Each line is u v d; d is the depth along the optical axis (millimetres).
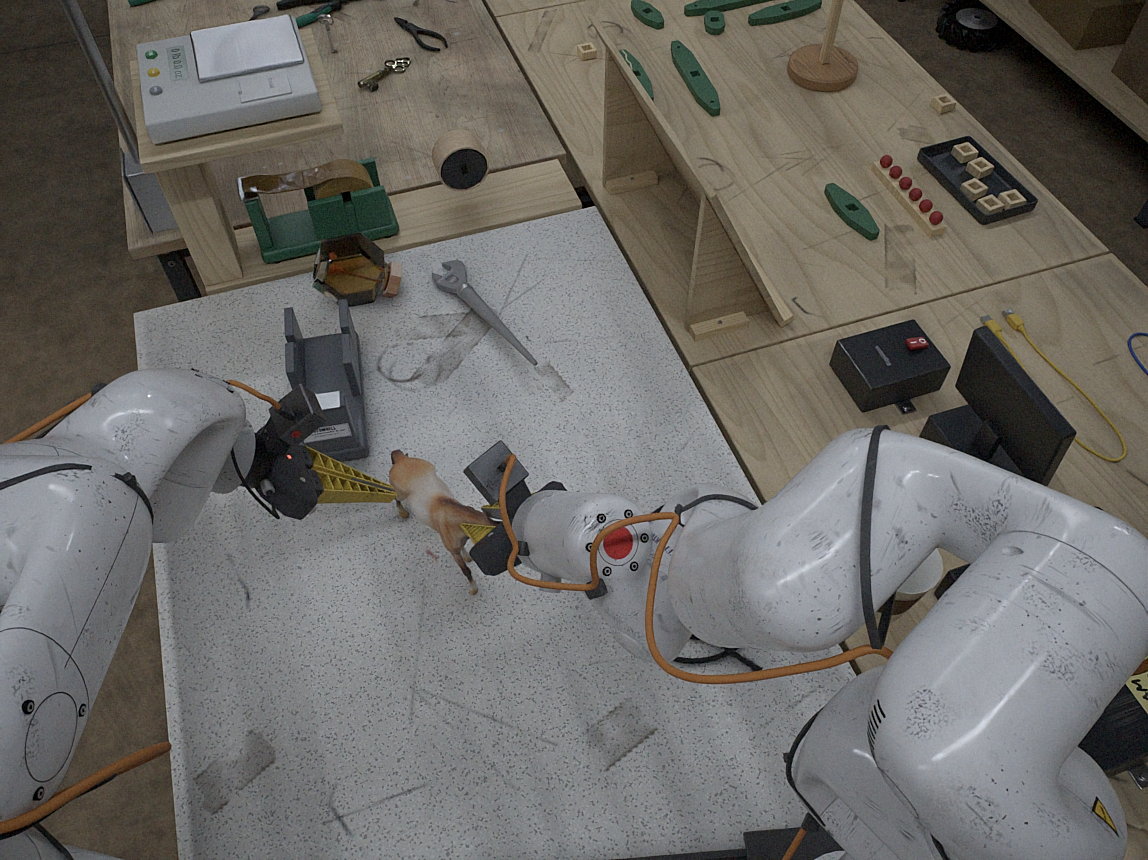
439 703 1039
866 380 1297
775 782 984
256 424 1279
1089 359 1389
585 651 1075
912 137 1720
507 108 1719
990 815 388
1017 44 3279
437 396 1306
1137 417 1323
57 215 2771
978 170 1628
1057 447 1070
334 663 1069
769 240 1554
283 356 1354
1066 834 397
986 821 389
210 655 1076
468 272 1457
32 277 2612
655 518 671
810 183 1643
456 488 1213
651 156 1620
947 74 3171
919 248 1539
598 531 711
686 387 1312
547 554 753
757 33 1939
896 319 1442
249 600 1118
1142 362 1385
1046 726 399
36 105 3112
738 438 1307
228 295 1431
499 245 1494
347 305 1284
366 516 1188
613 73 1465
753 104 1787
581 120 1761
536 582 715
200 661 1072
